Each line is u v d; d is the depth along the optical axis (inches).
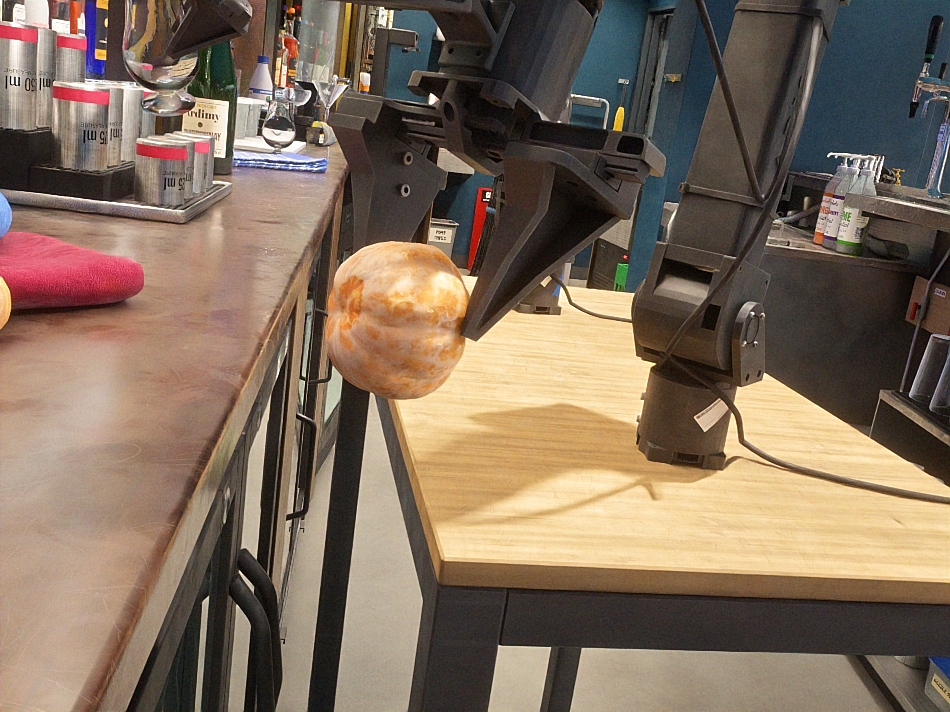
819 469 27.04
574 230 15.95
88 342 20.99
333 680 53.83
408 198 17.77
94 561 11.94
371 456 126.51
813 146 160.55
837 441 29.97
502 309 15.67
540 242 15.85
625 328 42.52
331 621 52.80
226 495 28.24
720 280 23.03
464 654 19.29
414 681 20.52
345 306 15.56
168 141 41.01
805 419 31.96
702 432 25.41
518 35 15.46
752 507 23.48
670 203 159.19
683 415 25.34
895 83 158.06
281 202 49.97
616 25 274.30
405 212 17.75
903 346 115.75
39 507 13.15
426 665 19.29
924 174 178.66
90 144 38.28
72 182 37.83
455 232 269.74
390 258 15.27
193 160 43.21
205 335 22.85
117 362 19.89
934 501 25.61
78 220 36.10
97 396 17.74
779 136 23.79
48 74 40.21
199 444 16.15
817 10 23.18
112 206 38.02
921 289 109.48
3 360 19.01
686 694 82.43
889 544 22.38
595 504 22.30
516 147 14.43
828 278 113.54
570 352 36.67
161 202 40.25
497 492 22.20
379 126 16.90
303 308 58.62
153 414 17.23
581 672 83.52
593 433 27.42
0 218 24.98
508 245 14.96
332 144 108.25
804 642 20.75
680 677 84.90
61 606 10.88
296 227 42.02
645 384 33.55
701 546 20.81
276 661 36.01
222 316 24.85
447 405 28.10
